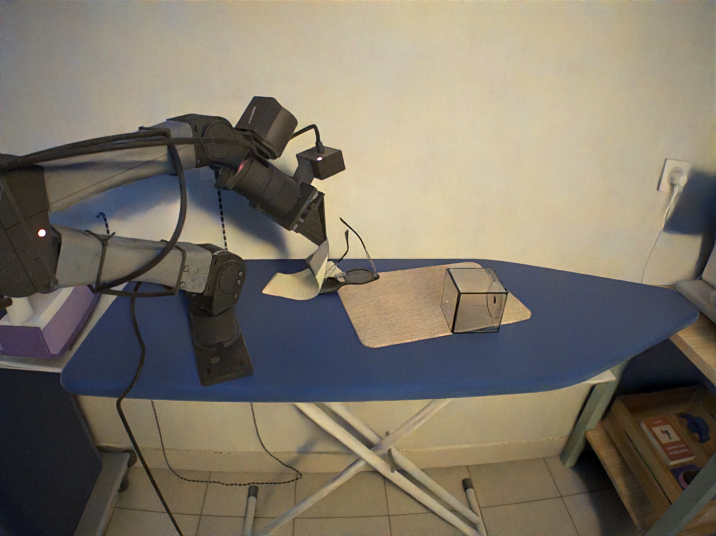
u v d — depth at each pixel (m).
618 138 0.836
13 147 0.771
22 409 0.744
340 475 0.909
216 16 0.690
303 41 0.724
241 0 0.680
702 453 1.094
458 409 1.226
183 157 0.436
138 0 0.661
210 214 0.882
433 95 0.784
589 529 1.113
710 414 1.206
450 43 0.736
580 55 0.749
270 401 0.532
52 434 0.844
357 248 0.941
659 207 0.924
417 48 0.739
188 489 1.241
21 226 0.311
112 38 0.690
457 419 1.249
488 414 1.248
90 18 0.666
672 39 0.726
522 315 0.673
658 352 1.175
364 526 1.162
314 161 0.580
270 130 0.535
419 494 0.915
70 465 0.905
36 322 0.523
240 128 0.530
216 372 0.531
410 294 0.726
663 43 0.731
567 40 0.734
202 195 0.860
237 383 0.529
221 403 1.164
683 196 0.912
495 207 0.907
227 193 0.861
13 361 0.537
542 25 0.720
